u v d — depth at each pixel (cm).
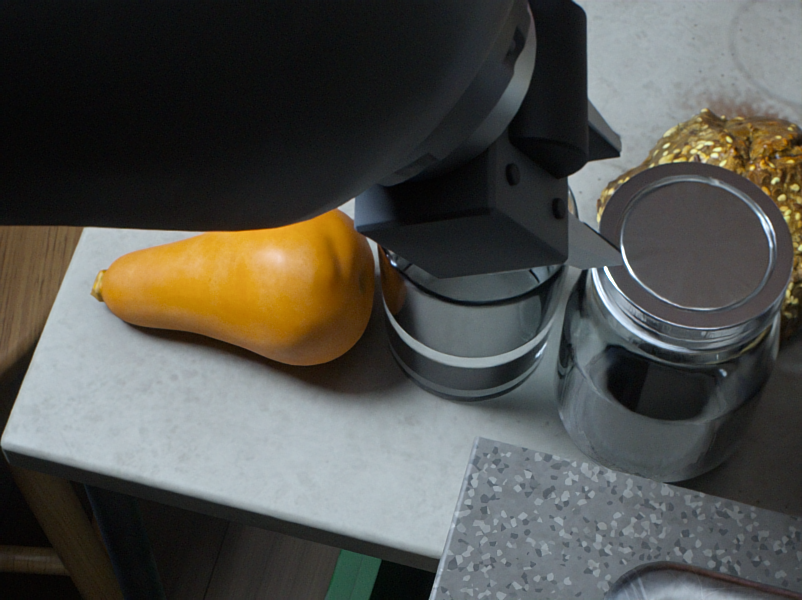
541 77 49.1
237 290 74.8
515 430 78.4
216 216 33.8
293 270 73.7
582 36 50.1
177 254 76.7
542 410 78.7
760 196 66.9
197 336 79.9
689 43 85.8
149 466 77.7
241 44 29.7
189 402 78.8
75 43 27.9
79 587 136.7
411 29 32.4
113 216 32.2
